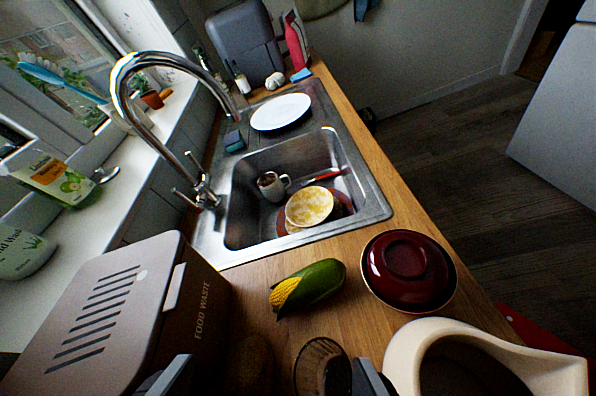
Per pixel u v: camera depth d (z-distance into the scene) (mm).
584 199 1177
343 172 767
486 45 1933
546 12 2533
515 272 1110
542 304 1017
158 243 345
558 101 1141
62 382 249
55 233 499
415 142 1876
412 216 443
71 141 633
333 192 753
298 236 489
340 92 881
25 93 579
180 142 749
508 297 1058
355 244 440
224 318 399
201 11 1487
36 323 349
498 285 1094
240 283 460
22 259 414
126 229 465
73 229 491
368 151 607
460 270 360
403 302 293
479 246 1223
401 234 337
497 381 261
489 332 307
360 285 387
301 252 464
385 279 303
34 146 559
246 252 503
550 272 1080
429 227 419
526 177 1404
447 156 1680
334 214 691
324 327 363
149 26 945
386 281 301
